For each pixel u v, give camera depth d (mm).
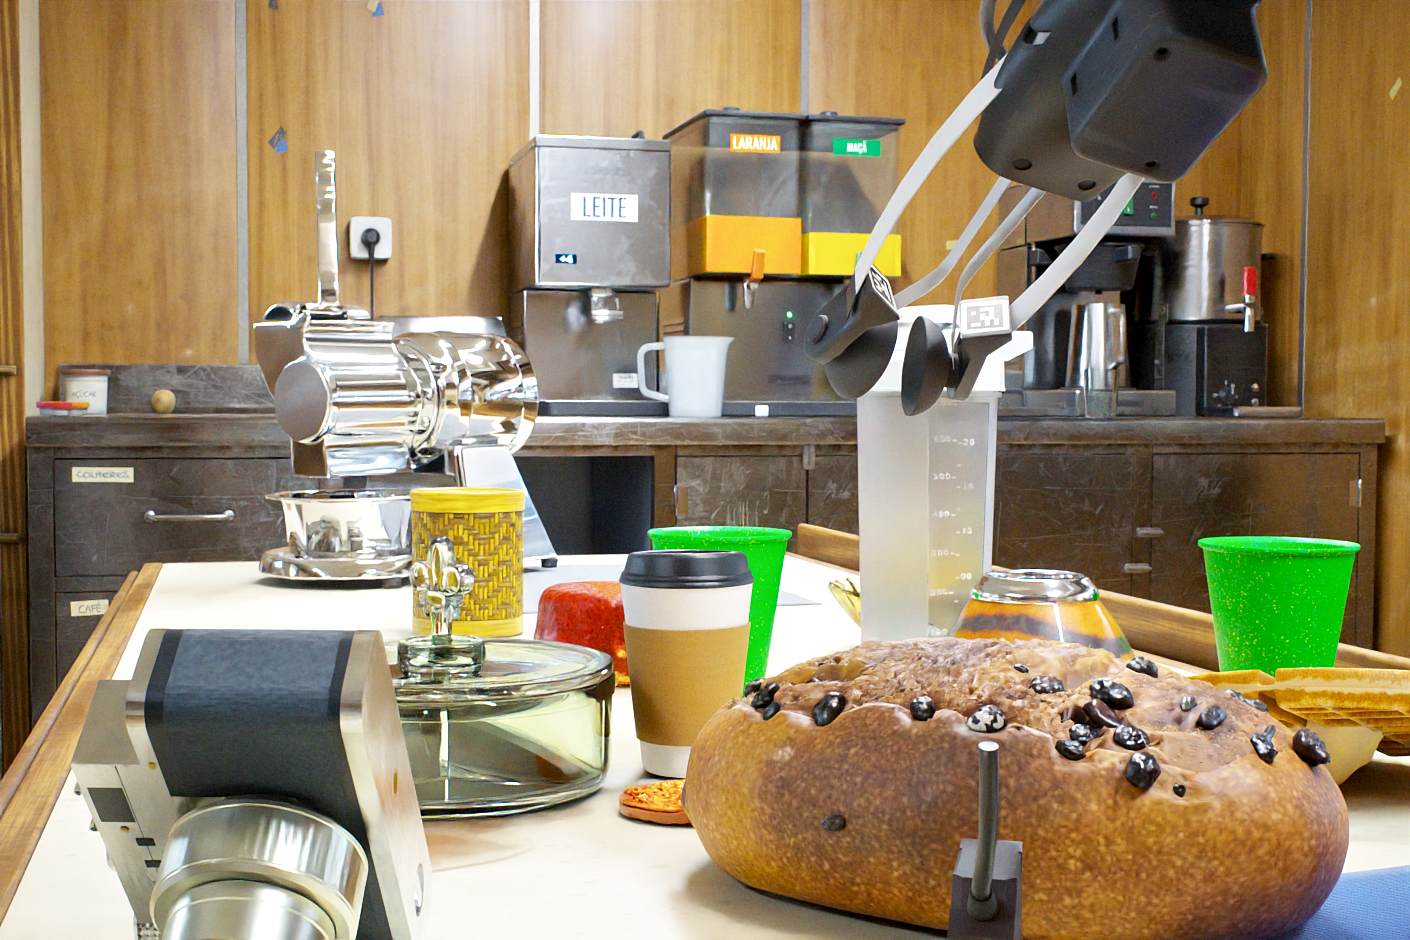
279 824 496
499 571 1351
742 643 856
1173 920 569
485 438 1845
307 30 3623
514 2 3726
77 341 3541
